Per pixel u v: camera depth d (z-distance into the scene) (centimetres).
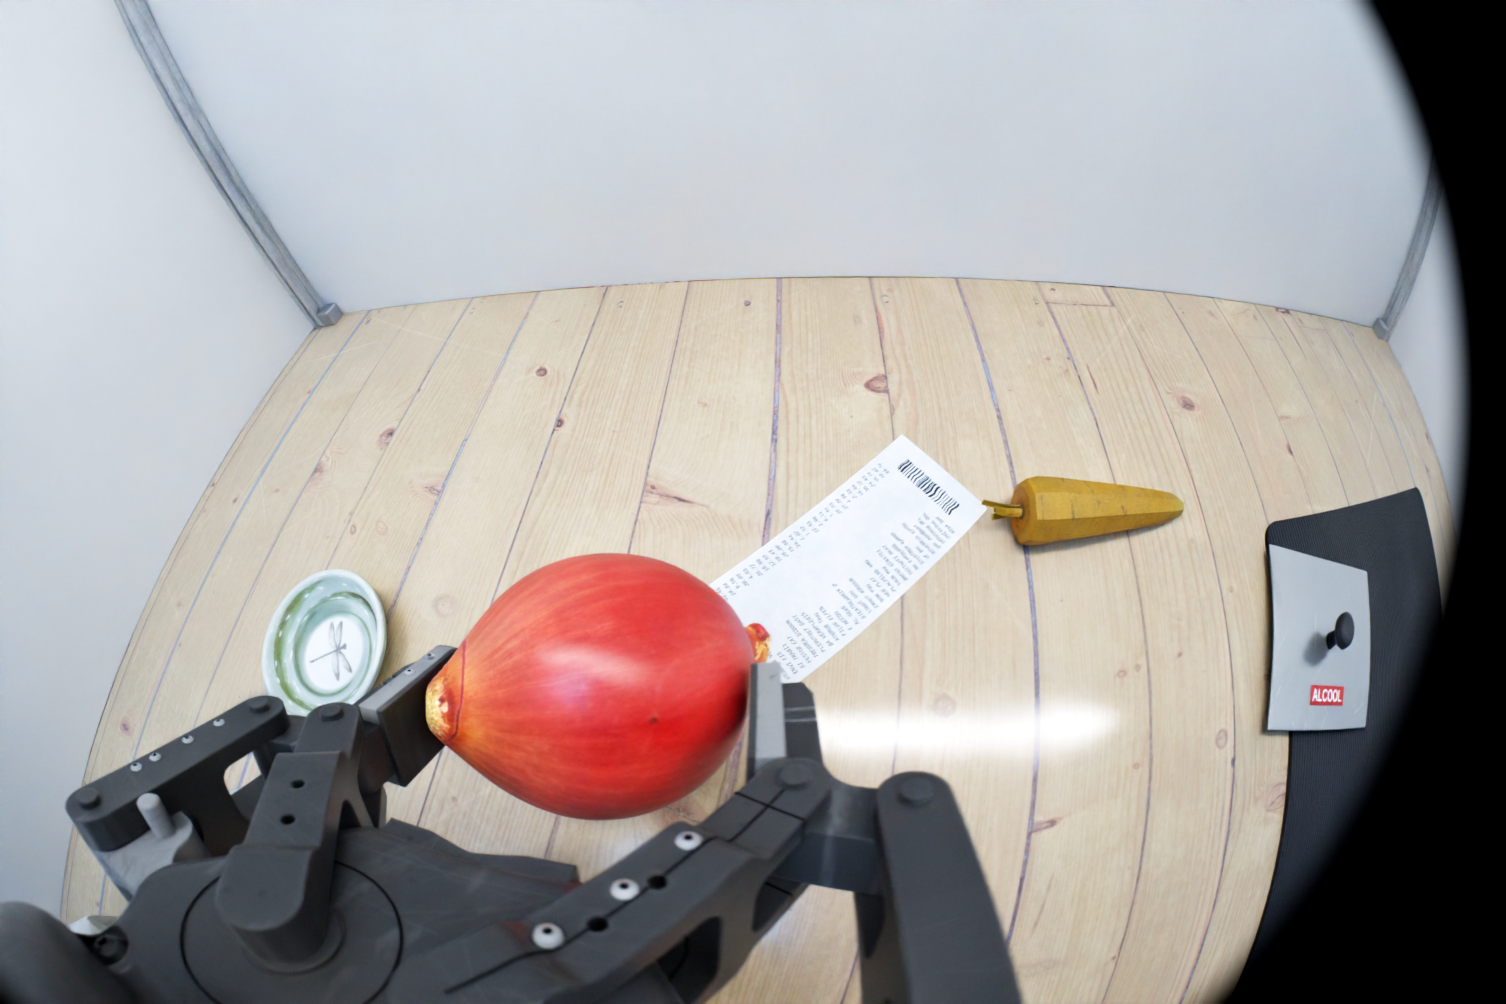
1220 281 21.7
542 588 11.1
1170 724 10.9
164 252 34.7
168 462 36.1
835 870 5.3
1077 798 11.4
